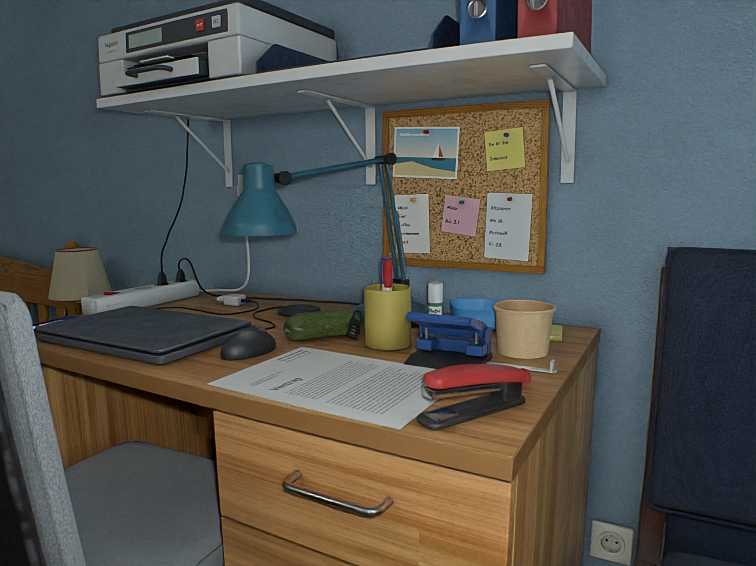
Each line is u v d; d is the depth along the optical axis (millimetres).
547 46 727
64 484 632
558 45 720
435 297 984
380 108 1220
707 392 867
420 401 694
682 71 933
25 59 1834
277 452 707
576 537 1010
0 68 1916
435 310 988
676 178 963
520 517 600
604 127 1008
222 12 978
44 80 1796
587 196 1040
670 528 1010
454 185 1155
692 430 881
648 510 996
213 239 1518
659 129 964
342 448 656
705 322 864
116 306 1201
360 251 1297
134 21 1552
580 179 1041
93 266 1605
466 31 797
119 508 959
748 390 838
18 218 1983
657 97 958
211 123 1463
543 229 1077
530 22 753
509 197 1092
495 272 1148
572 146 1036
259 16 1010
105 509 954
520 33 761
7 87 1909
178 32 1036
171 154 1551
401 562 638
